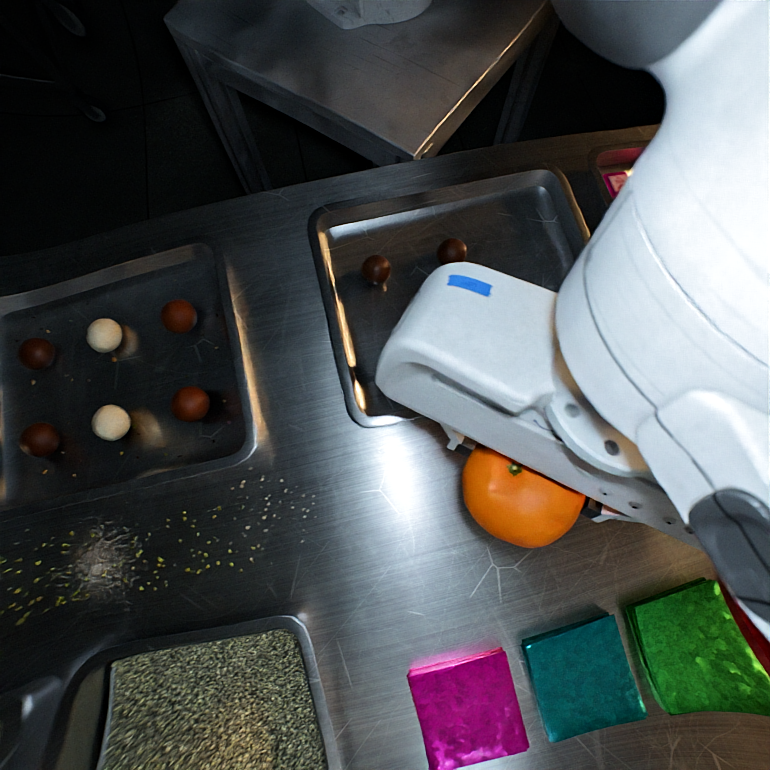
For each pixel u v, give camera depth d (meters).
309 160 1.466
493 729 0.323
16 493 0.374
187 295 0.420
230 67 0.525
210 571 0.366
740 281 0.075
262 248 0.436
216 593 0.362
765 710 0.331
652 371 0.101
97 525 0.373
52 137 1.492
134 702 0.329
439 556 0.370
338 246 0.433
